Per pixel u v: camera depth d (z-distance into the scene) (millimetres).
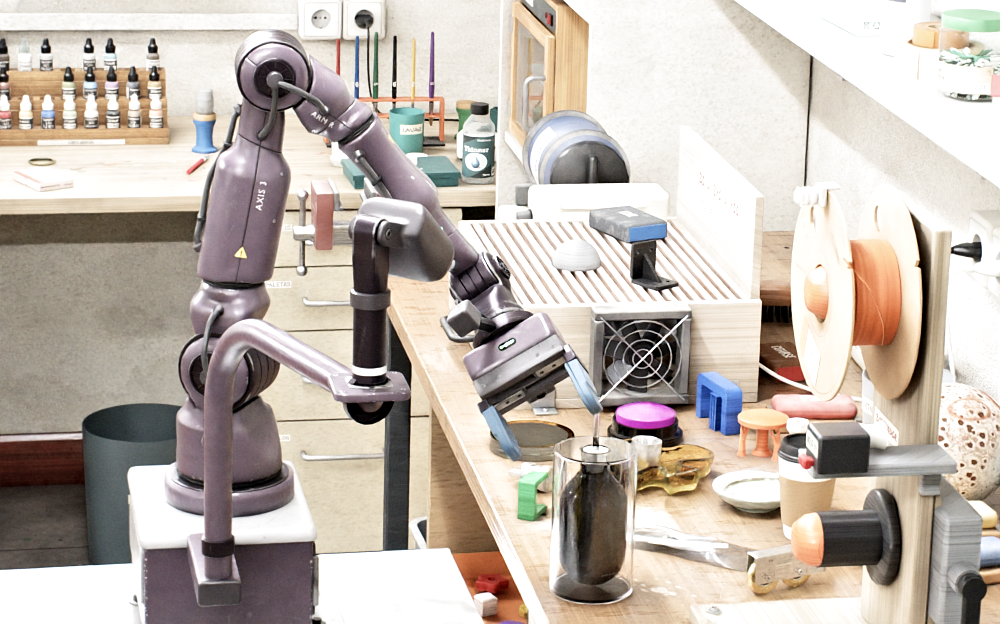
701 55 4286
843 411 3406
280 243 5066
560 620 2811
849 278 2541
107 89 5383
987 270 3386
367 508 5227
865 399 3328
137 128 5355
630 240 3725
